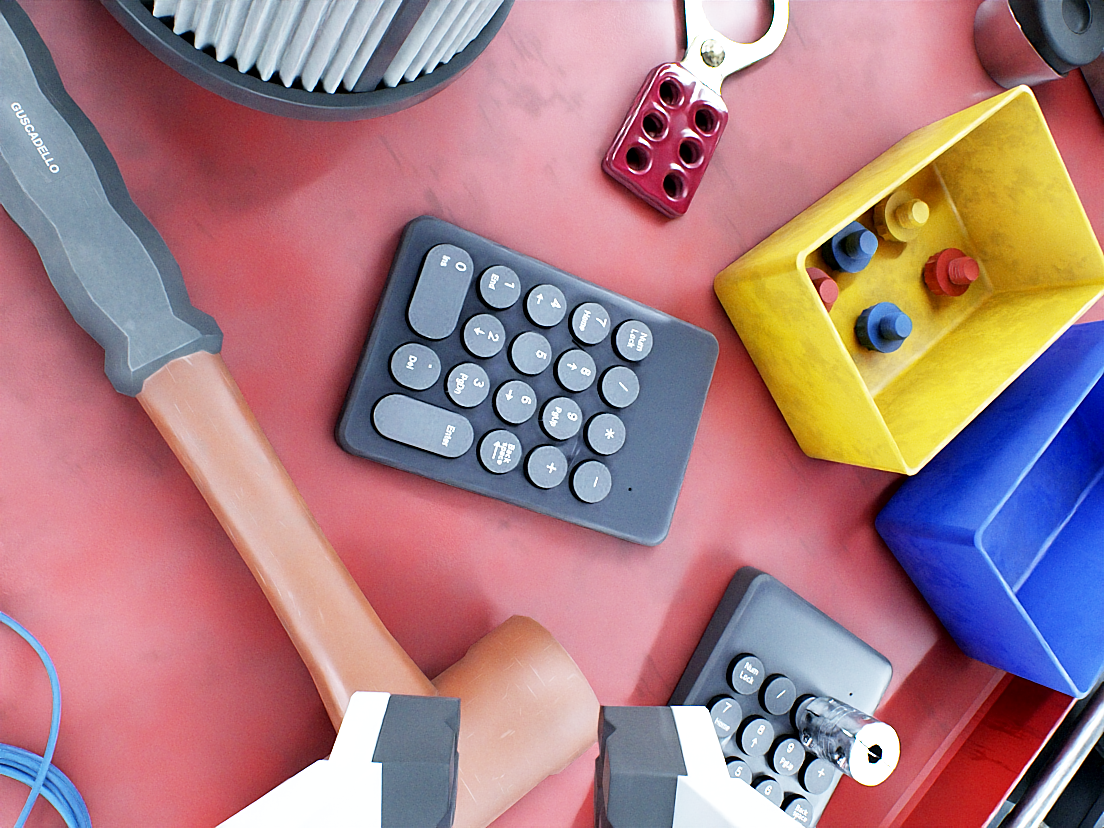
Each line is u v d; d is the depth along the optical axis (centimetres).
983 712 44.5
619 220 36.8
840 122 41.8
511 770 28.8
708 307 38.5
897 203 41.1
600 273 36.4
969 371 39.4
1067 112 48.5
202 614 29.8
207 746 29.8
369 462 32.3
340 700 28.1
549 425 33.5
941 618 43.0
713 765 11.1
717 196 38.8
